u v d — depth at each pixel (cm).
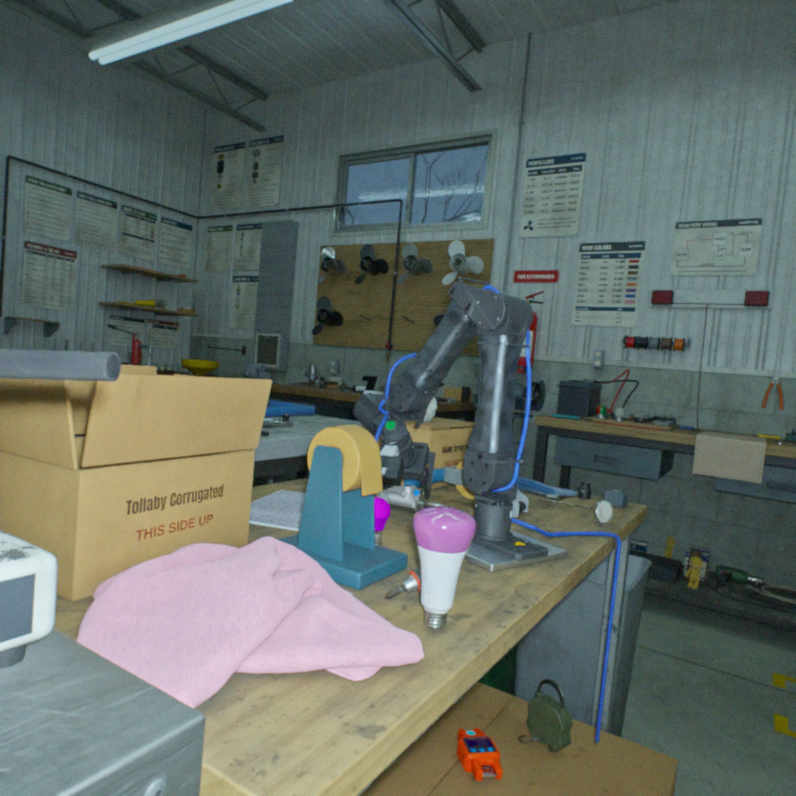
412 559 88.5
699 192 328.6
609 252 353.2
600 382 330.1
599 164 357.2
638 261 344.6
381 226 443.3
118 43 362.8
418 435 141.7
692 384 330.3
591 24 359.7
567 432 307.7
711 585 296.9
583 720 161.0
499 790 122.3
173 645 51.1
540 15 358.4
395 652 55.5
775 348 309.8
